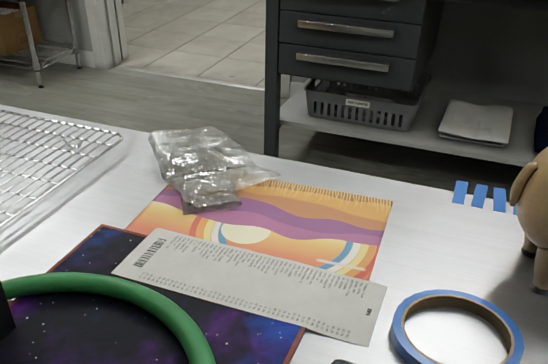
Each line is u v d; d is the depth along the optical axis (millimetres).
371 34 1760
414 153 2328
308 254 531
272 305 468
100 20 2968
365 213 590
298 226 569
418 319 461
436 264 521
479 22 2306
